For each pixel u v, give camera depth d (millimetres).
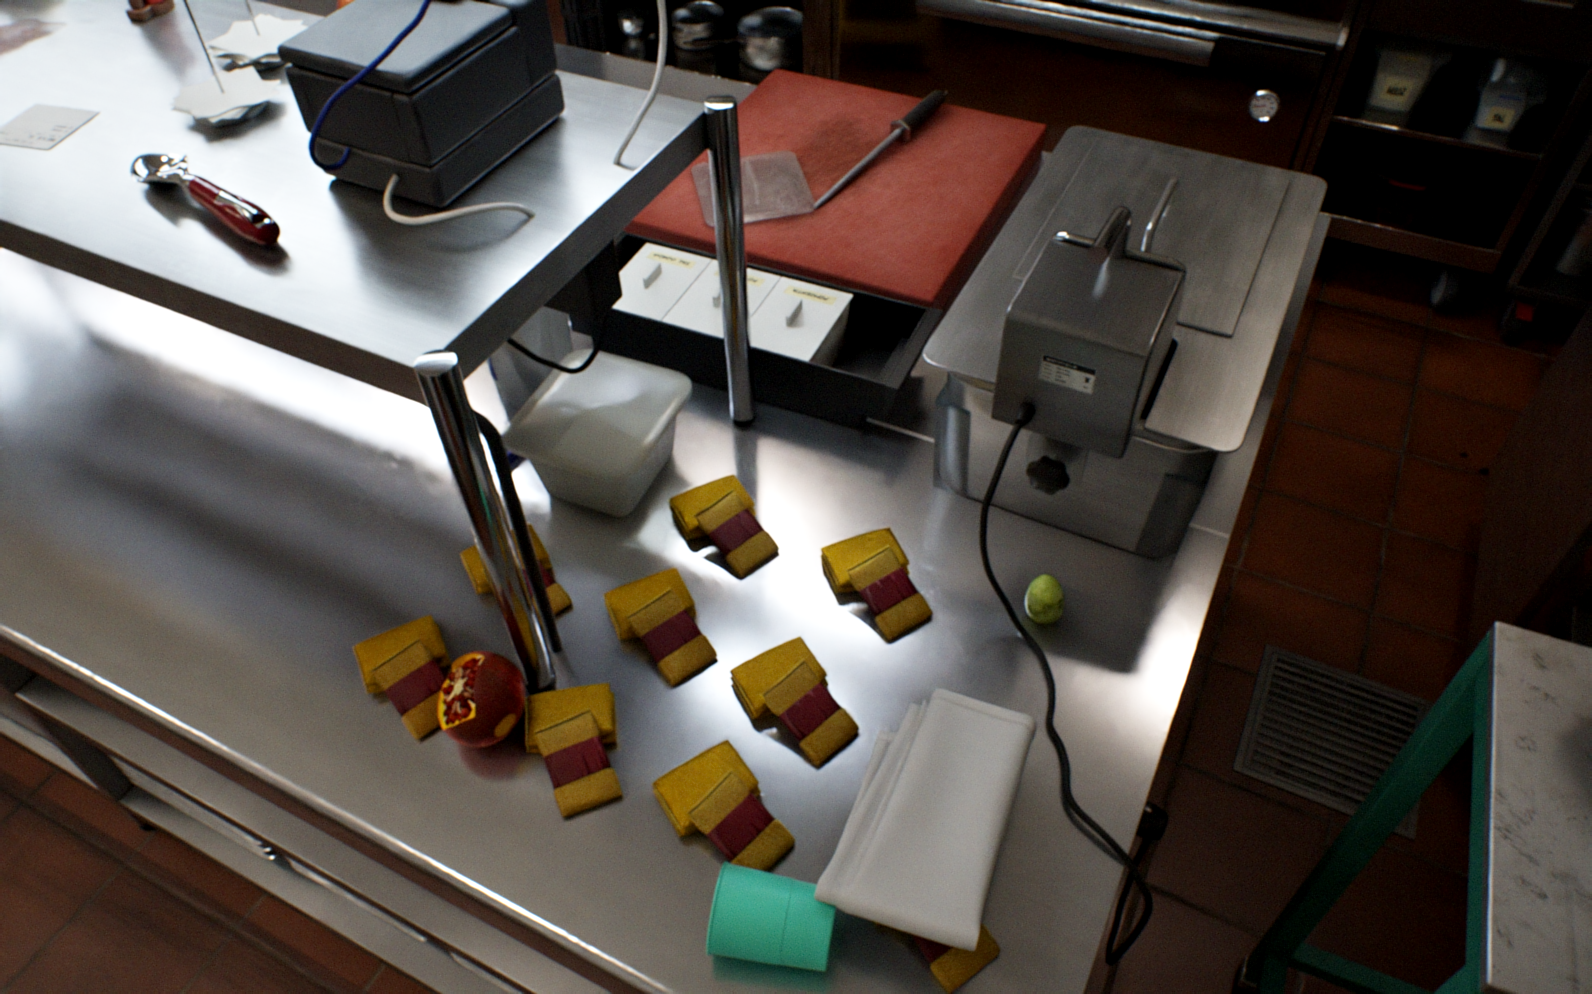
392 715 1118
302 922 1821
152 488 1346
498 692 1047
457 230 965
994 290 1227
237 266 939
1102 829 998
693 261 1490
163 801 1840
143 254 956
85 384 1482
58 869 1897
